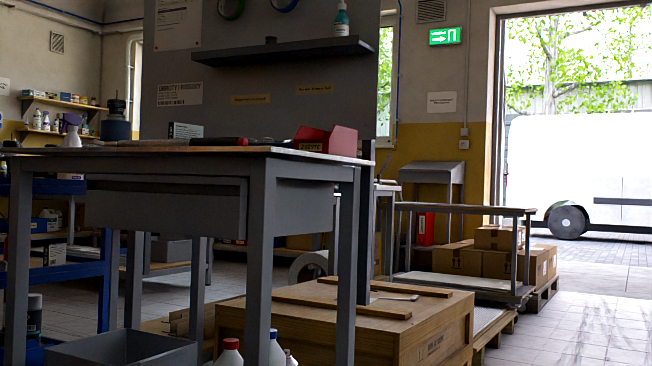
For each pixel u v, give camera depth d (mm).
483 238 4444
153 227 1332
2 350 1845
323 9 1690
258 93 1793
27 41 7081
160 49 1993
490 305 4238
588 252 8934
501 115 5800
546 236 12298
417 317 2011
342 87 1654
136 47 7756
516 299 3625
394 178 5930
